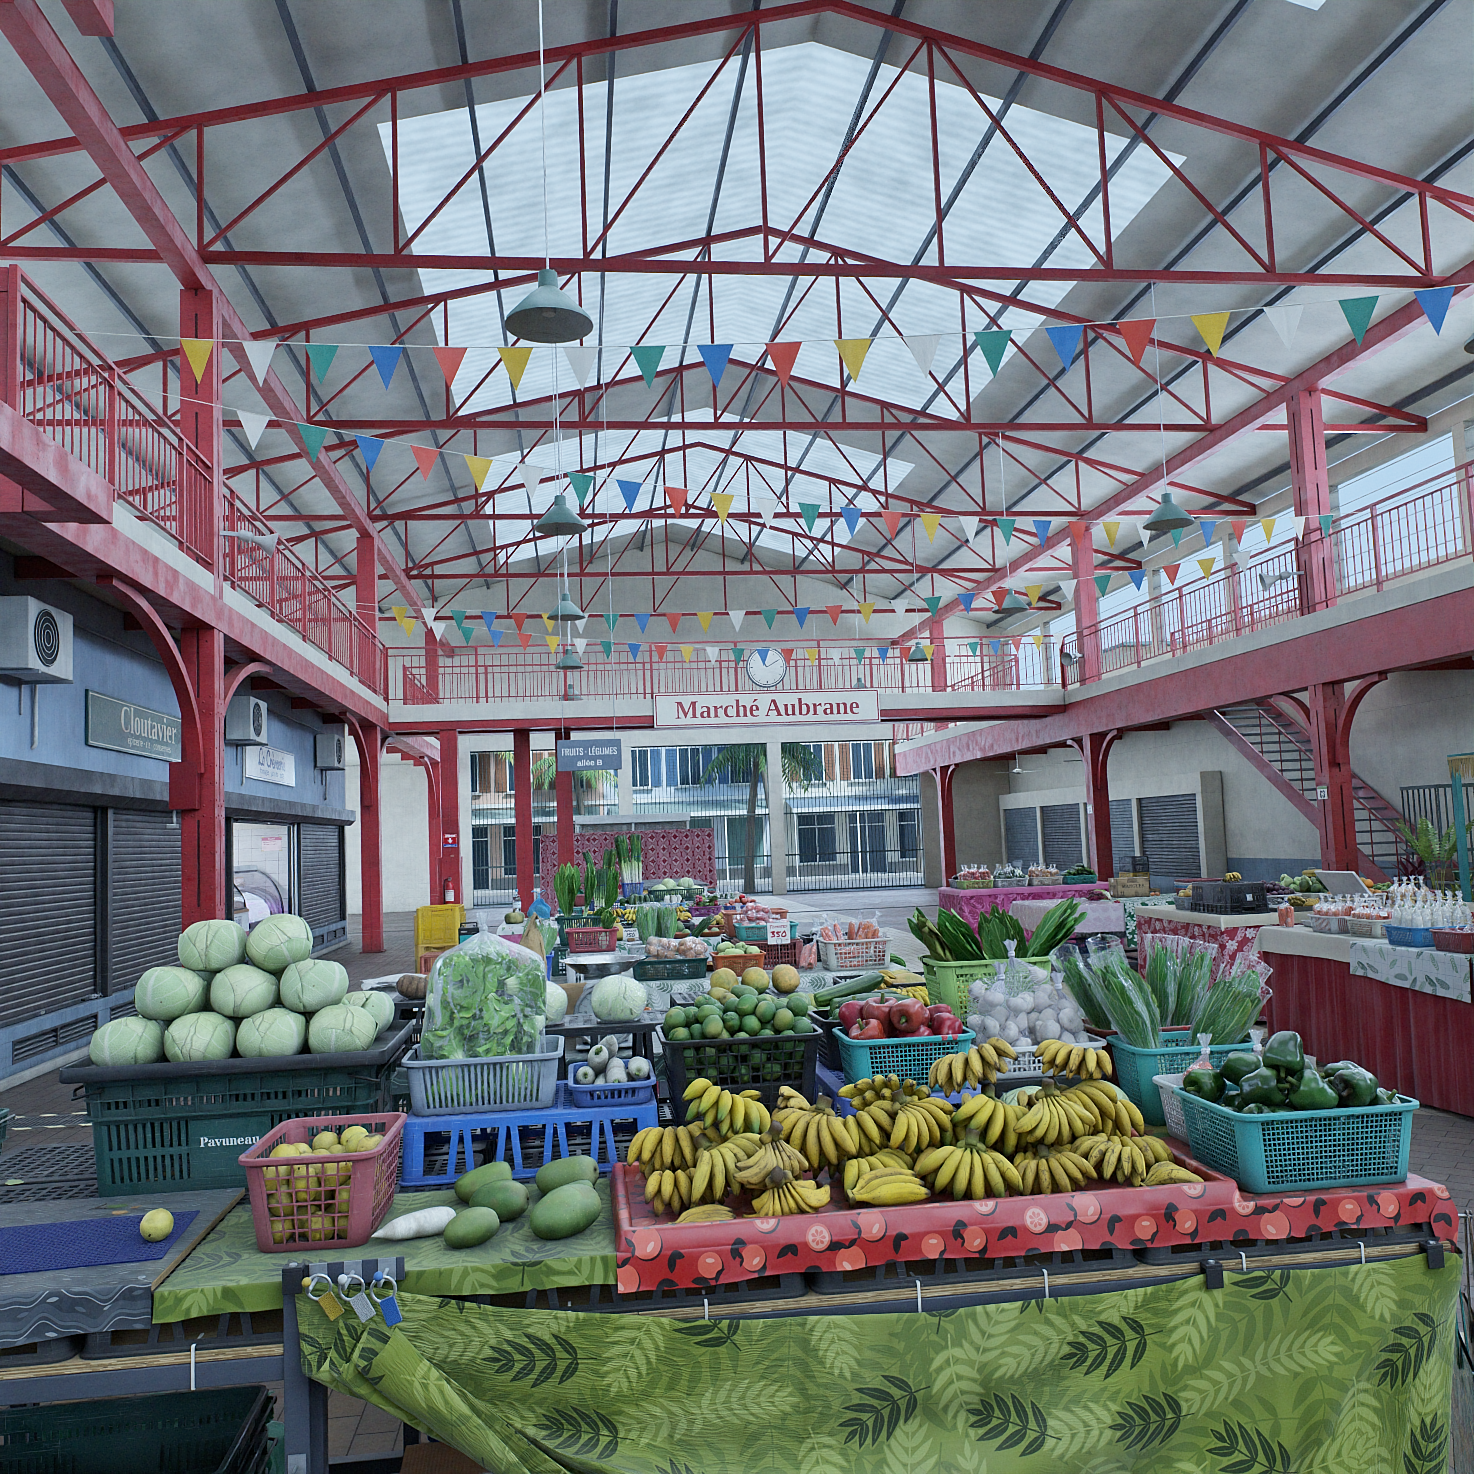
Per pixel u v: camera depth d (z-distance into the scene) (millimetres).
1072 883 16111
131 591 9562
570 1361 2058
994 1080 2436
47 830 10336
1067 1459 2121
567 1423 2069
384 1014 2930
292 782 18767
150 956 12742
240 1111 2600
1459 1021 6594
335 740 20518
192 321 11648
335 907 22362
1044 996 3074
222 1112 2595
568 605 16389
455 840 21786
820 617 36206
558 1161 2439
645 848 25741
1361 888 9467
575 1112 2647
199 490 11522
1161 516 12471
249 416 9753
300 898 19274
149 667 12689
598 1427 2072
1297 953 8310
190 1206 2440
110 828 11506
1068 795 30999
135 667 12284
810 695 22718
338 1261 2034
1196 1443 2194
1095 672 22508
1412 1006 6963
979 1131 2411
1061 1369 2166
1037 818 33152
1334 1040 7938
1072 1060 2466
